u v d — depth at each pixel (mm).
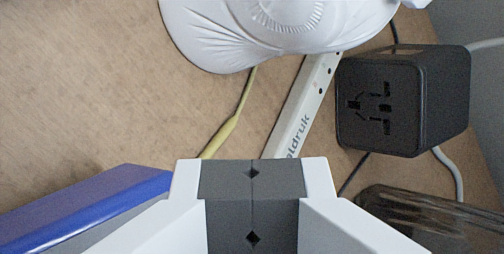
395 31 359
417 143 303
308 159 110
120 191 190
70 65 217
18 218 183
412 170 410
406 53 313
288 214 101
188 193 101
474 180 485
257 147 296
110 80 230
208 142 272
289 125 293
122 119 237
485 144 511
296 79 304
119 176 205
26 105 209
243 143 288
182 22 237
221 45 241
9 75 202
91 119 228
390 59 300
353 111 326
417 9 376
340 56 310
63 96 218
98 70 226
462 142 457
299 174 106
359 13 201
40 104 212
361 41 216
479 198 499
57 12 210
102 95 229
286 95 304
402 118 305
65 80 217
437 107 305
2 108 203
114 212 185
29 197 216
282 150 291
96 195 190
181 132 260
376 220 91
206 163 111
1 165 206
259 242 104
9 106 204
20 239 167
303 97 296
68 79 218
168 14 238
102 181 203
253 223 102
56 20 210
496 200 526
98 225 181
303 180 104
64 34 214
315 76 299
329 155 339
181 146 261
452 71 309
